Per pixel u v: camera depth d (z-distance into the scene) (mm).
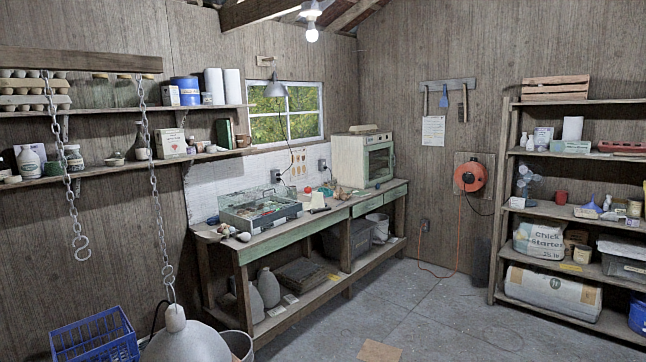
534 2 2296
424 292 2791
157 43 1912
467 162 2807
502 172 2326
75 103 1651
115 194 1839
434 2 2763
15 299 1556
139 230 1959
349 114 3373
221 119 2197
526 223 2391
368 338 2268
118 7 1741
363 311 2570
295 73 2753
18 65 581
